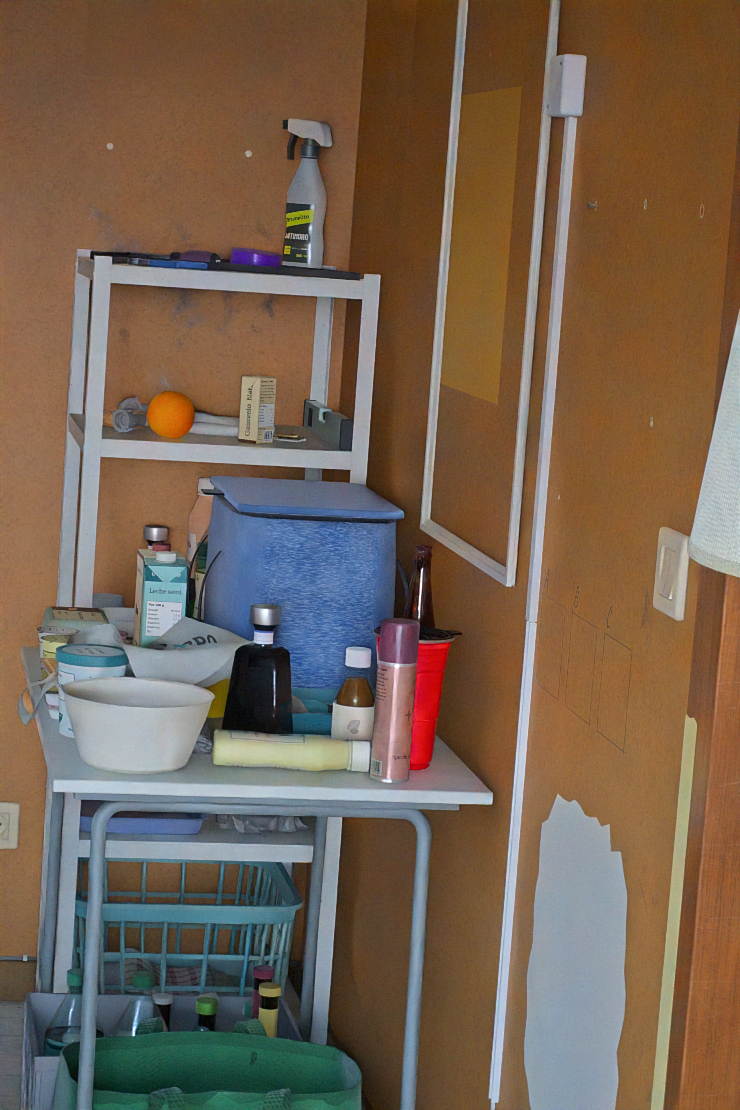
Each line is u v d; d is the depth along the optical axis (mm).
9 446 4457
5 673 4512
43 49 4373
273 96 4452
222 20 4419
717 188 2477
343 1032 4226
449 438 3627
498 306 3365
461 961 3402
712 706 2382
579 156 2994
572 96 2981
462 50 3625
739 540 1138
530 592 3086
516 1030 3096
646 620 2644
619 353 2789
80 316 4413
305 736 3204
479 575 3403
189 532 4404
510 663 3212
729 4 2467
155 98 4417
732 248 2386
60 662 3304
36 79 4378
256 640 3341
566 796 2920
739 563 1134
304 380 4531
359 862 4155
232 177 4459
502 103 3396
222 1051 3560
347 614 3623
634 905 2639
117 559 4518
